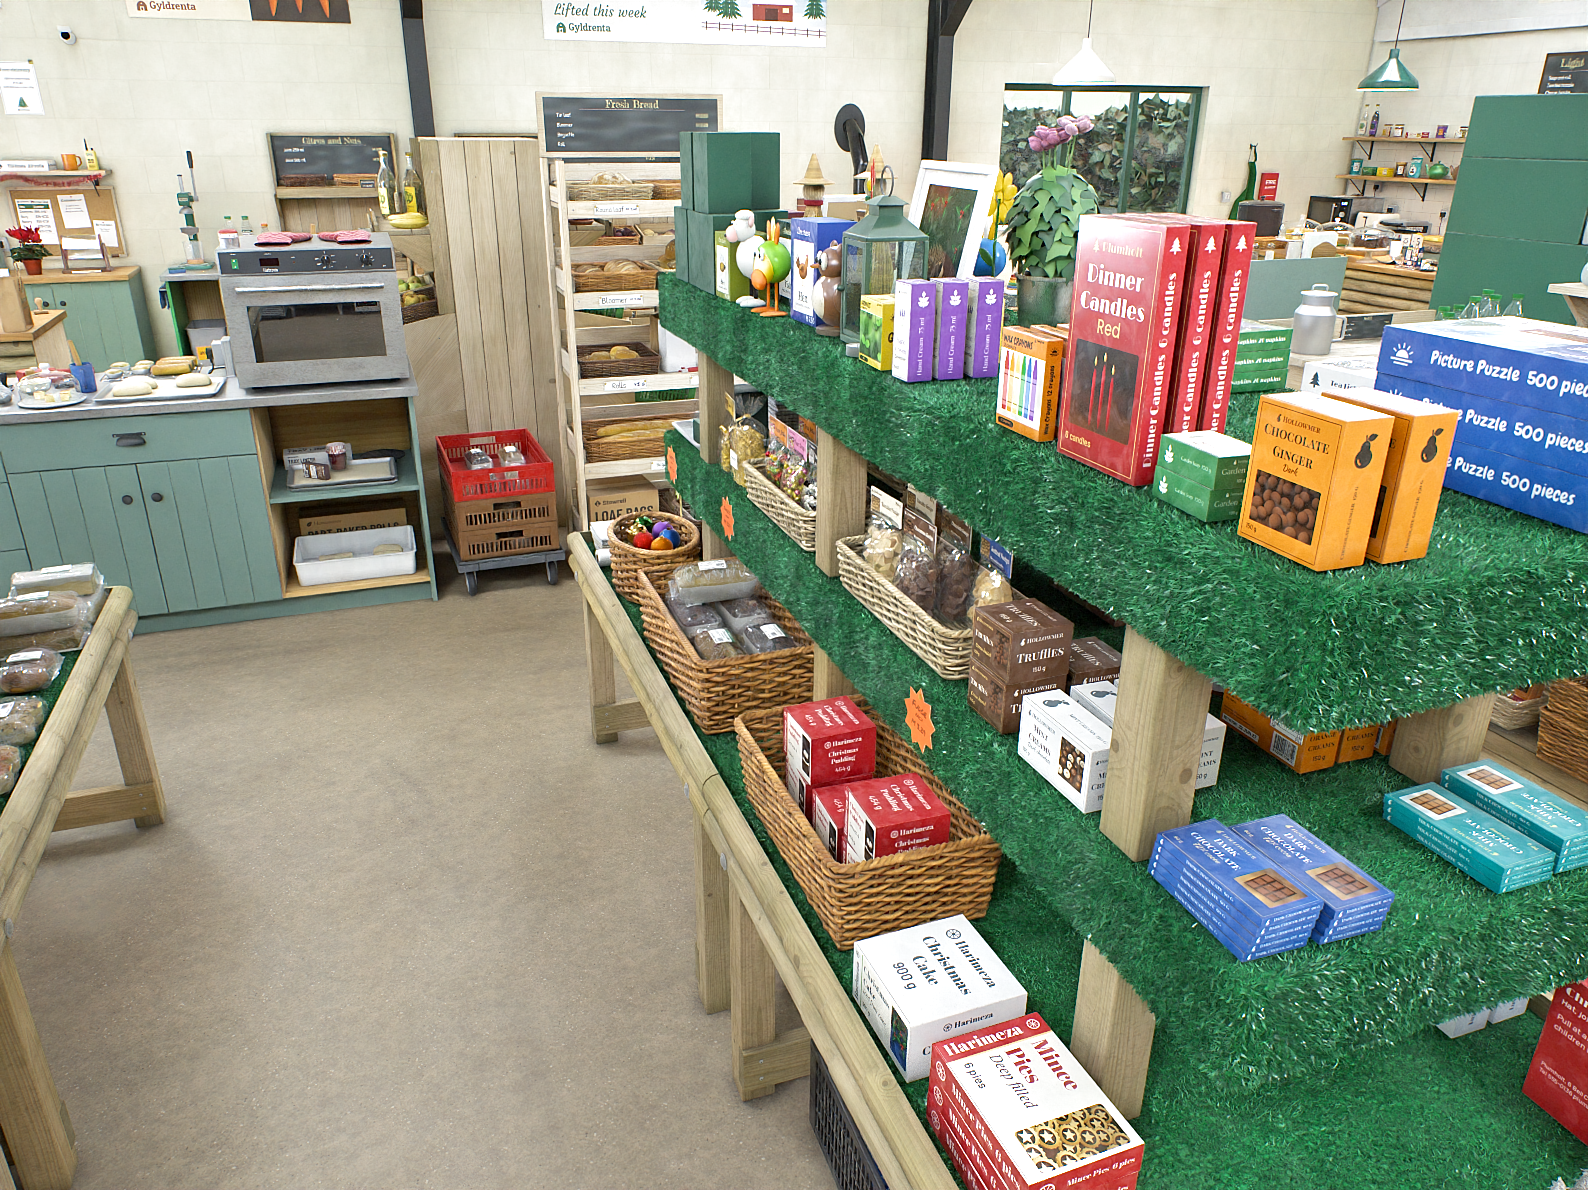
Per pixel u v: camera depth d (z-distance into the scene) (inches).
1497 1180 53.43
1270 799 54.60
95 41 275.02
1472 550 40.16
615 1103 87.89
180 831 121.28
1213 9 371.48
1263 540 39.79
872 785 70.63
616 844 119.44
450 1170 82.20
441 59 301.41
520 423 203.39
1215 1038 44.69
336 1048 92.98
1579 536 41.52
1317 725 38.42
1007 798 57.88
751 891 75.90
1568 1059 55.39
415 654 161.84
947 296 63.92
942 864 67.18
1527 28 342.77
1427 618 38.32
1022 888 73.71
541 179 177.26
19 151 277.83
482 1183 81.21
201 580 165.86
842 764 77.66
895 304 64.95
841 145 345.86
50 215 284.17
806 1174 82.02
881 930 68.12
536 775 131.99
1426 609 38.14
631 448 182.68
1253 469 39.82
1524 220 195.61
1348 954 44.44
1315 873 46.06
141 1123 85.94
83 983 99.85
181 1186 80.87
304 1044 93.37
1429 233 376.39
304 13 287.18
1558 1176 53.56
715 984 95.58
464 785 129.93
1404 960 45.17
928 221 80.77
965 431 57.60
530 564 195.00
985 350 65.75
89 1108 87.22
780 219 92.18
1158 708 46.67
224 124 290.20
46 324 206.52
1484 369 44.18
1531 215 194.33
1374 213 386.76
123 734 117.67
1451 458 46.15
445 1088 89.18
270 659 160.14
